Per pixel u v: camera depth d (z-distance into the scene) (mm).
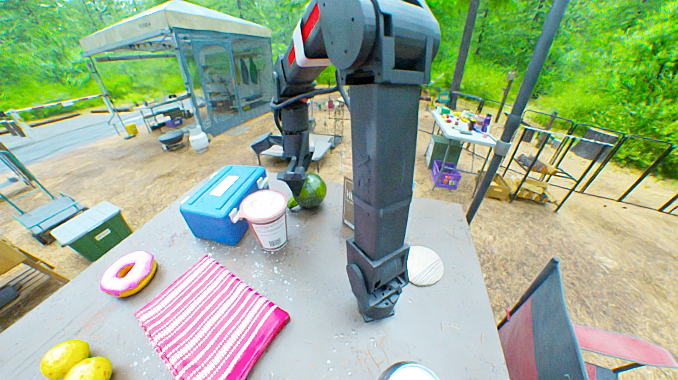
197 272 343
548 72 8703
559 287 383
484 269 1428
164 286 326
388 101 147
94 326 253
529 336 420
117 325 259
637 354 444
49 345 221
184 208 382
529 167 1851
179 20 2470
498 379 218
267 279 359
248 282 351
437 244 431
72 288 299
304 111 366
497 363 234
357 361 251
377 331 286
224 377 216
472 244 427
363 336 280
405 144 175
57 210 1631
